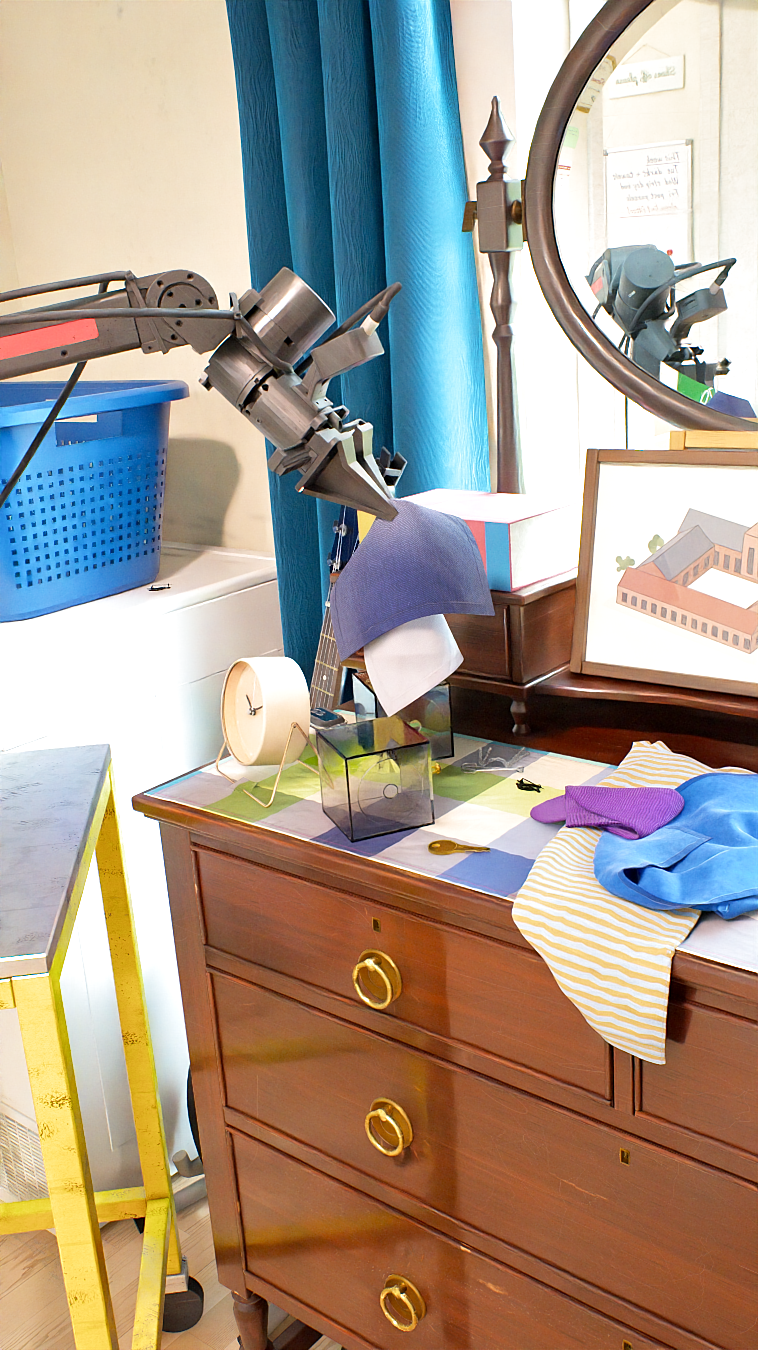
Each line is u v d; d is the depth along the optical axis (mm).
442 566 1091
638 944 878
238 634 1799
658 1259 965
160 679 1697
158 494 1741
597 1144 972
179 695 1726
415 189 1494
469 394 1598
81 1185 1003
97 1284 1031
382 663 1099
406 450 1578
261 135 1602
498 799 1139
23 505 1562
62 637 1565
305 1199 1231
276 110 1604
